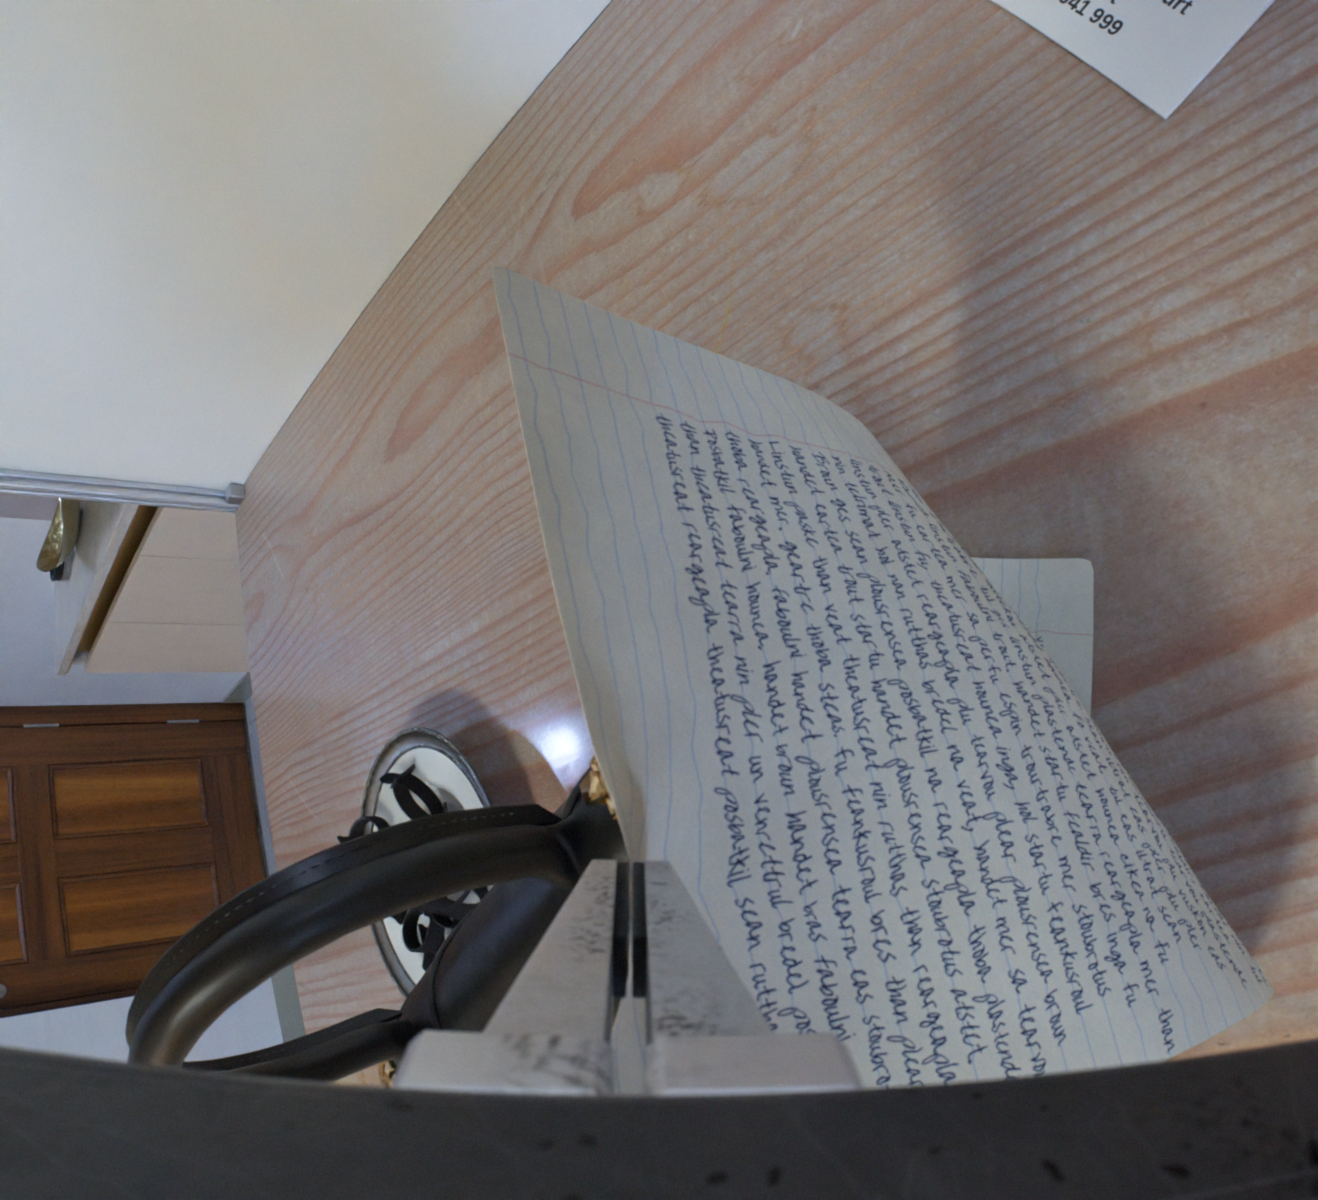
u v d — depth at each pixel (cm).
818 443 25.2
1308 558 27.0
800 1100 6.1
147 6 45.3
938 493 37.4
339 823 78.7
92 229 59.7
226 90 52.7
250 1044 280.4
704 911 17.4
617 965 12.7
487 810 24.8
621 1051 14.8
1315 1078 5.9
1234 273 28.6
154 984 21.0
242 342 77.5
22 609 218.8
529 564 58.2
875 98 39.7
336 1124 5.6
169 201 59.8
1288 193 27.1
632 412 20.8
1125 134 31.3
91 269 63.3
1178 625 30.2
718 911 17.5
